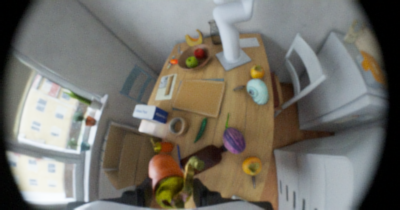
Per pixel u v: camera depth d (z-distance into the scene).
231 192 0.301
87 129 0.727
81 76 0.587
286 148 0.628
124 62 1.020
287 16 0.340
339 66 0.212
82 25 0.439
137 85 1.261
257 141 0.347
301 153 0.356
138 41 0.915
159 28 0.734
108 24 0.651
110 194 0.710
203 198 0.063
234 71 0.513
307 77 0.606
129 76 0.831
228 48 0.449
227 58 0.527
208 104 0.491
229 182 0.324
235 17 0.288
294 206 0.289
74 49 0.457
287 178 0.474
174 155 0.464
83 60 0.572
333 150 0.161
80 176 0.539
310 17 0.243
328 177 0.127
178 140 0.488
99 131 0.802
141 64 1.266
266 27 0.491
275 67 0.805
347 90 0.172
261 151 0.325
